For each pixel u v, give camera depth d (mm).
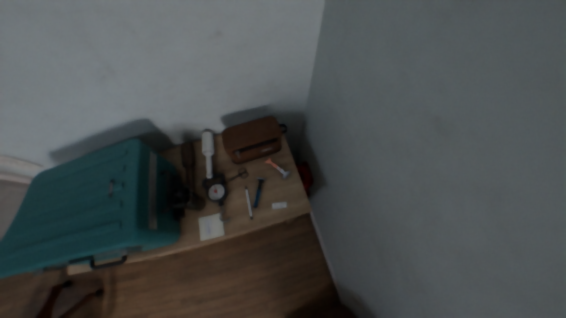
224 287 1127
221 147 735
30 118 376
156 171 534
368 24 292
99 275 1106
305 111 810
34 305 988
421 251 323
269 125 630
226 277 1155
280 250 1237
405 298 399
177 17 332
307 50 520
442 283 274
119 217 387
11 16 237
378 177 417
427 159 267
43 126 410
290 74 593
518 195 144
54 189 409
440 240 271
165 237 493
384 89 317
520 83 124
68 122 438
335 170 666
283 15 402
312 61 565
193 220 605
